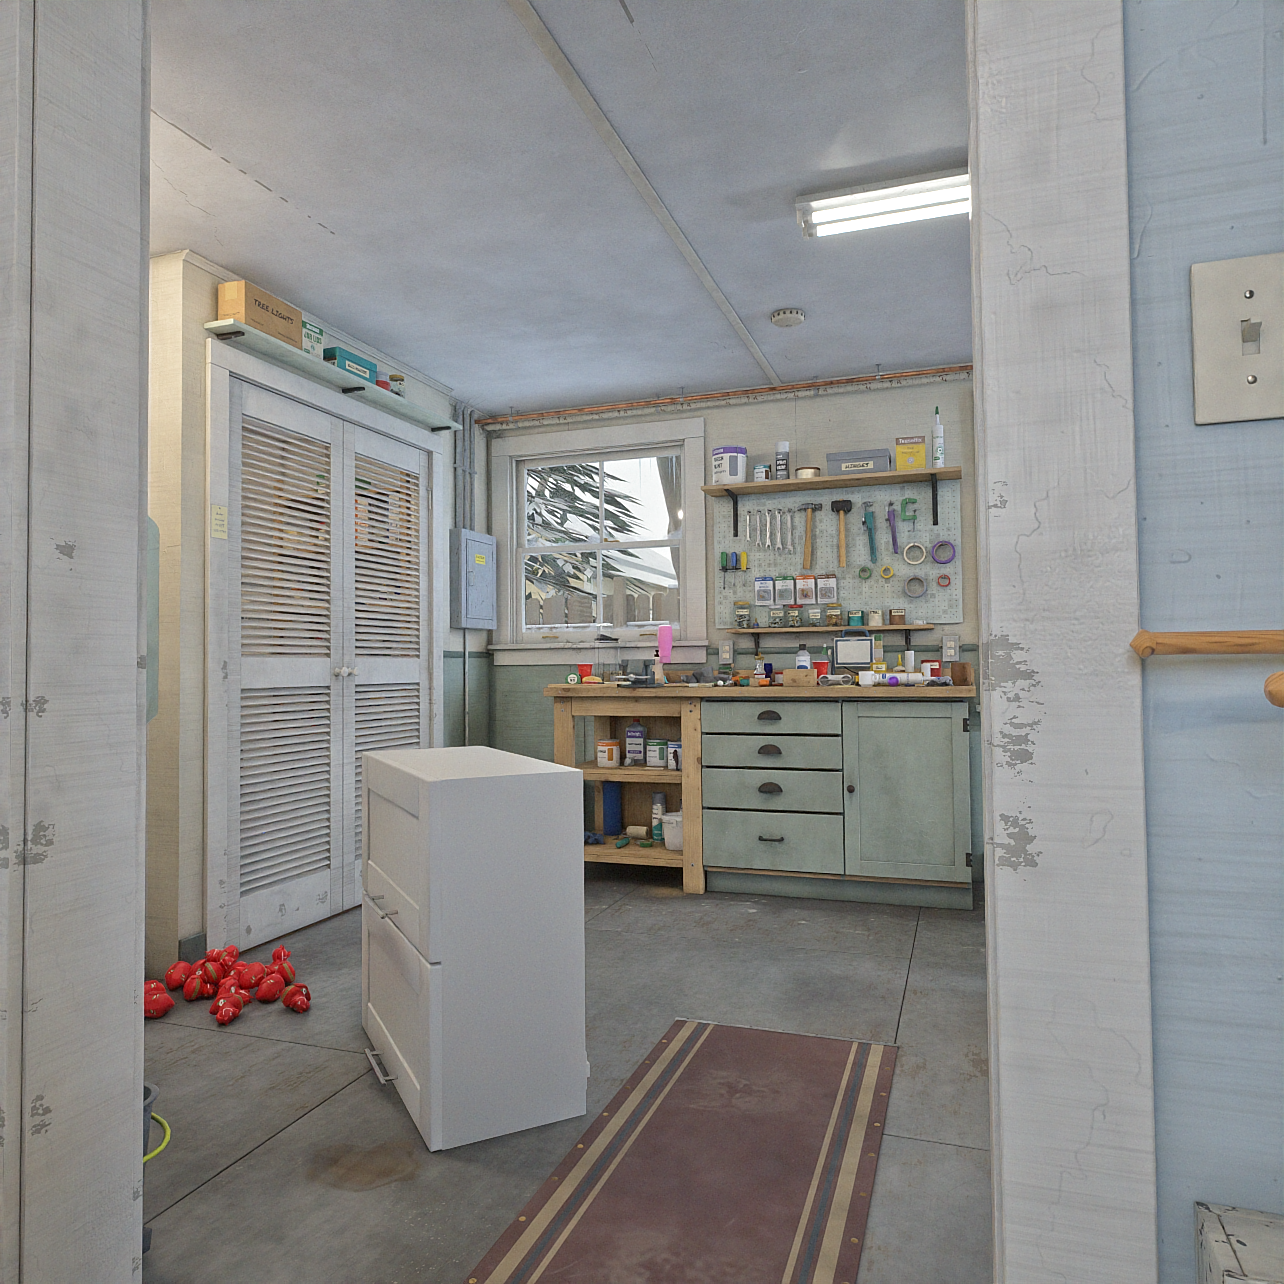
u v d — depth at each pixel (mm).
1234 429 646
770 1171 1798
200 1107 2095
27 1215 1012
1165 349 661
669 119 2329
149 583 1313
